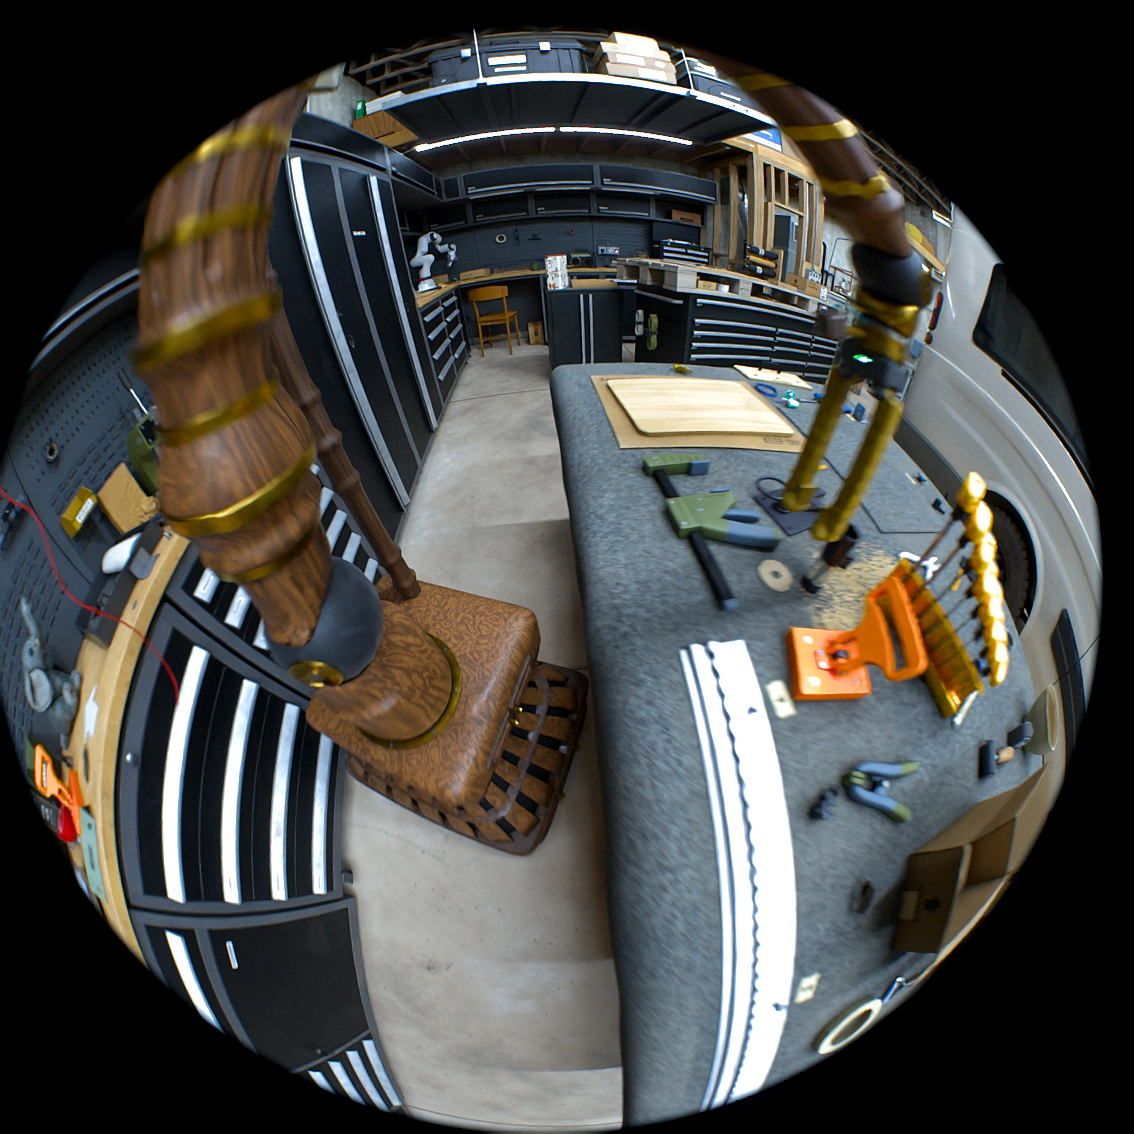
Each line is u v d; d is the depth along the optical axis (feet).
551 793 2.258
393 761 1.473
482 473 6.375
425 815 2.158
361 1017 0.978
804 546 1.517
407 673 1.372
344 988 1.191
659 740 1.077
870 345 0.542
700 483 1.845
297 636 0.868
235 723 1.717
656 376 2.806
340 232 2.405
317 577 0.842
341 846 2.735
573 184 5.844
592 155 5.443
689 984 0.486
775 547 1.487
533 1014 1.458
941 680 0.840
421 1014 1.335
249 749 1.803
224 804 1.328
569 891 2.485
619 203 6.889
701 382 2.642
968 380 1.753
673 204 6.993
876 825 0.667
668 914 0.701
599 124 2.868
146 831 0.557
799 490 1.117
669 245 7.635
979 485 0.495
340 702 1.138
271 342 0.749
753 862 0.730
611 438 2.170
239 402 0.410
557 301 6.655
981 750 0.554
